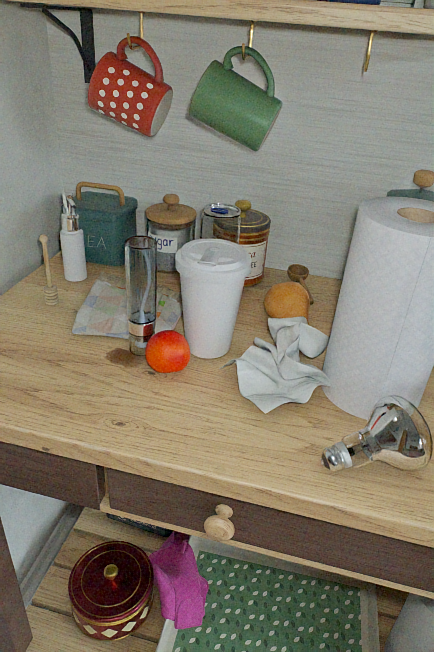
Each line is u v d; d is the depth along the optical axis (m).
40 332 0.687
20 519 1.024
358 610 1.028
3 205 0.783
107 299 0.743
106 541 1.127
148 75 0.662
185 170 0.873
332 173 0.816
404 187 0.801
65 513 1.238
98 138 0.881
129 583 0.966
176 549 1.120
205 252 0.597
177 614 0.956
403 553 0.522
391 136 0.767
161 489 0.564
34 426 0.534
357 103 0.755
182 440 0.532
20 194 0.820
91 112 0.860
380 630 1.002
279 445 0.535
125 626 0.936
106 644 0.945
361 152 0.789
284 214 0.871
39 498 1.090
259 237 0.802
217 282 0.578
